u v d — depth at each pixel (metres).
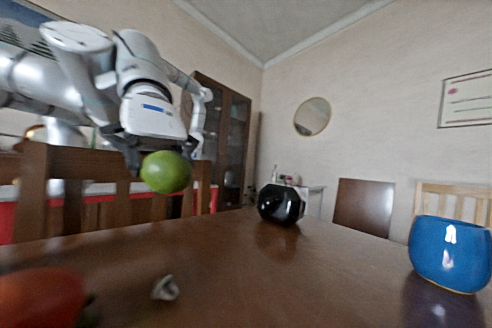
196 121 1.297
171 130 0.288
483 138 1.163
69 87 0.364
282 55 2.533
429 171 1.349
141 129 0.253
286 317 0.155
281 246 0.299
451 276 0.211
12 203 0.548
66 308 0.101
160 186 0.223
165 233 0.307
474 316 0.178
